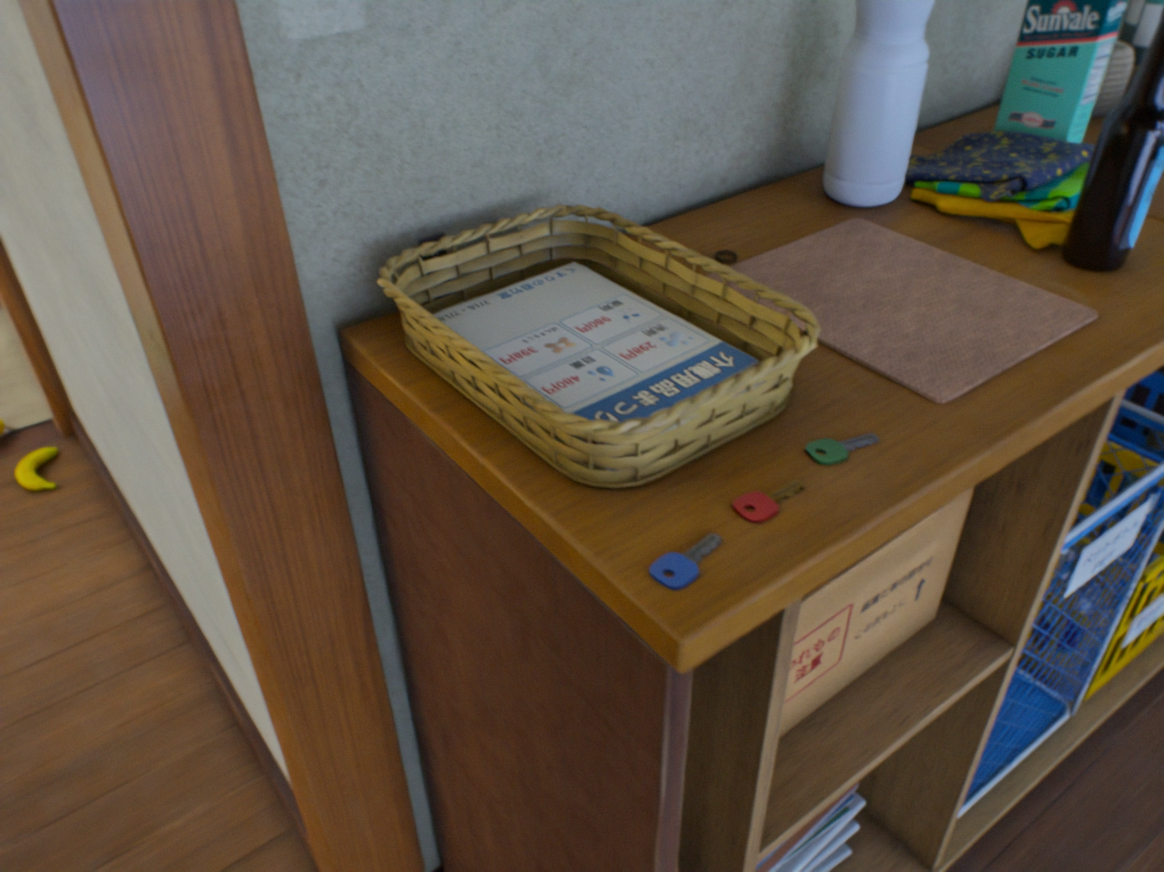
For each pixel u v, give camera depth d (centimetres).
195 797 147.4
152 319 72.8
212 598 132.0
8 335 262.6
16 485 209.8
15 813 146.1
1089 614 140.8
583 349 73.7
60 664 169.1
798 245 92.5
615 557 58.0
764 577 56.5
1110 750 152.3
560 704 71.6
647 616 54.7
